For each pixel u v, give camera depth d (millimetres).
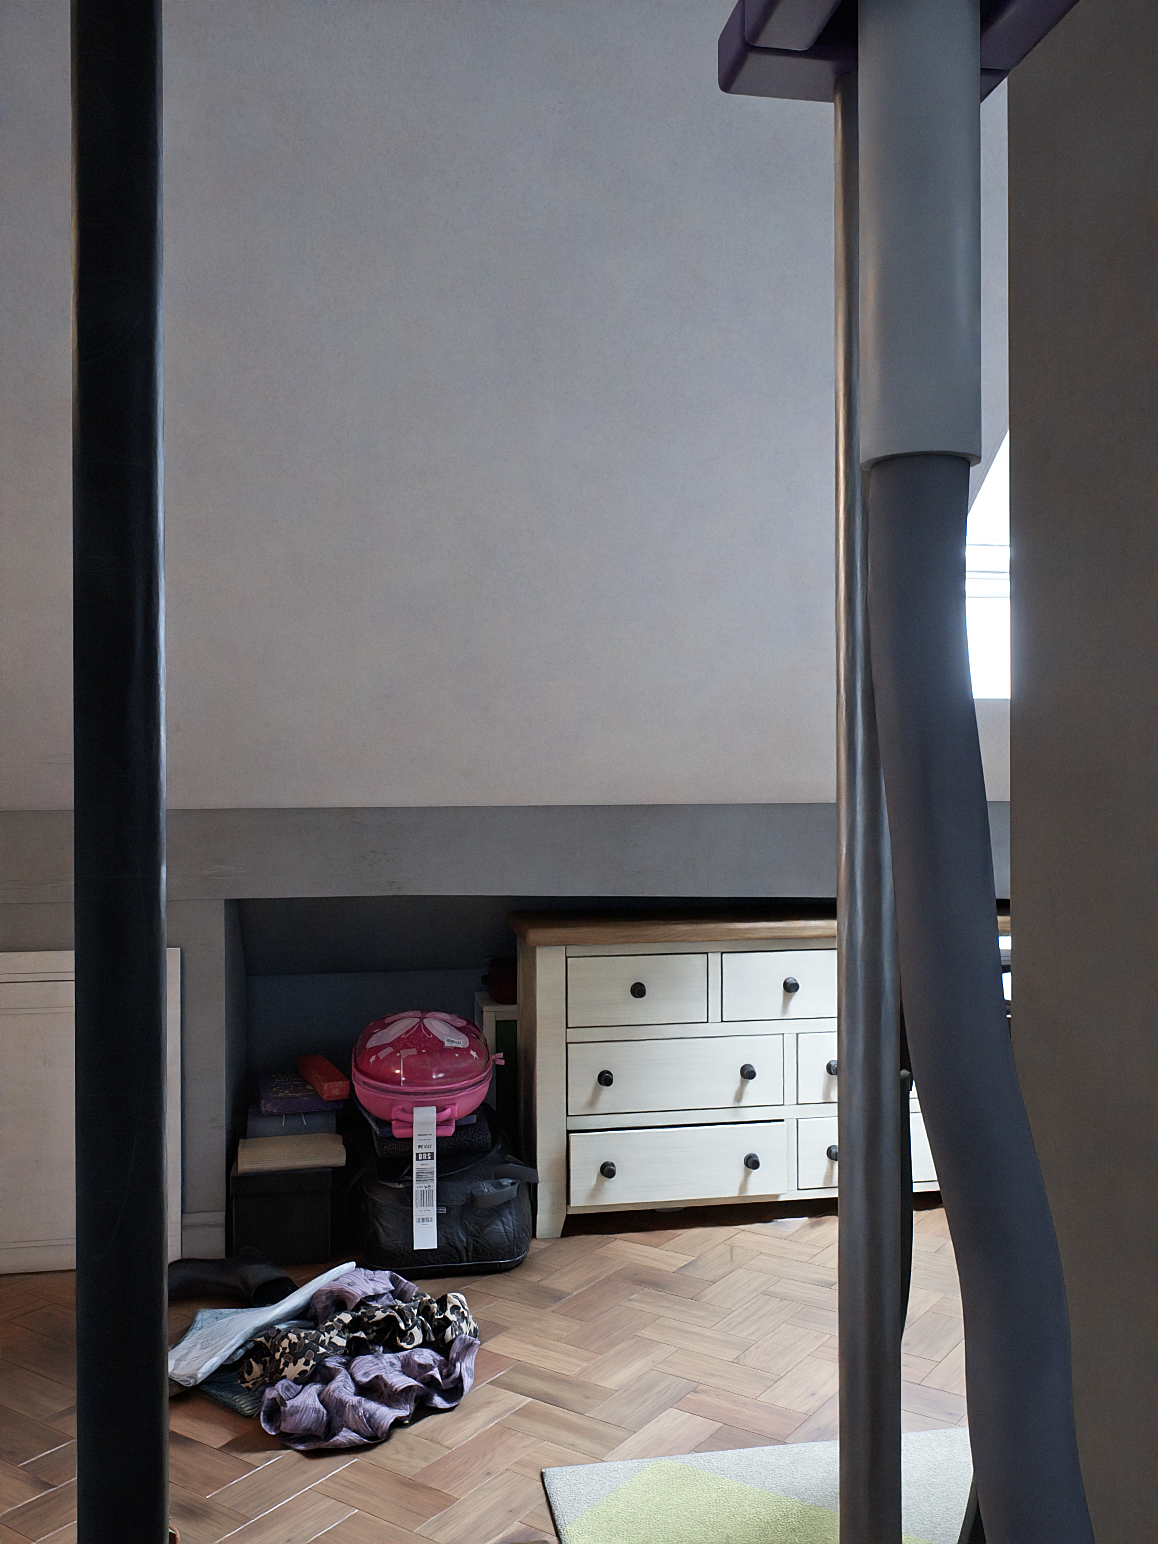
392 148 2030
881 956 430
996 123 2107
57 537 2548
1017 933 827
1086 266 747
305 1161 3227
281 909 3742
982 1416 367
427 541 2661
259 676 2914
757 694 3155
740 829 3501
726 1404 2523
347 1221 3540
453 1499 2201
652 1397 2552
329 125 1992
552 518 2651
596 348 2351
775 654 3050
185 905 3258
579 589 2815
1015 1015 830
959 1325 2872
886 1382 430
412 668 2949
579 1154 3393
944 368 380
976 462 395
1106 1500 733
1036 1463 358
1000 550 3468
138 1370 379
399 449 2476
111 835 376
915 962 381
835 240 437
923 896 381
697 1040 3478
